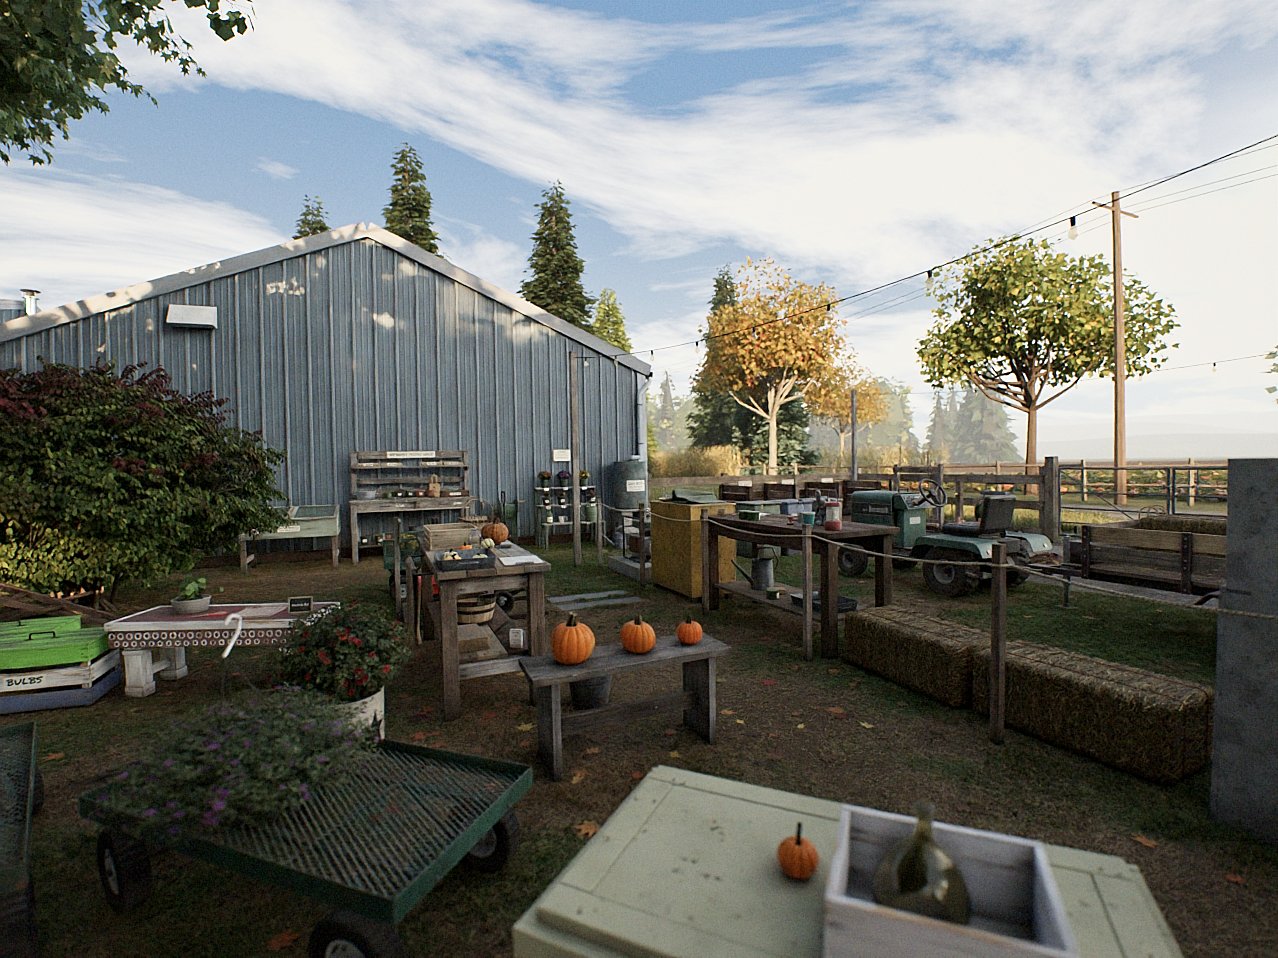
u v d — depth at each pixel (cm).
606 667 253.0
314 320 854.2
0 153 430.1
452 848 149.7
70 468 438.0
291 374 843.5
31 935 142.2
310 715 176.0
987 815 212.4
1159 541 388.6
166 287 773.9
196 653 421.6
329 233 853.5
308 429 853.7
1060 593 559.4
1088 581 609.9
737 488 1067.3
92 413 478.0
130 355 764.8
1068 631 433.0
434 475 903.9
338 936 136.2
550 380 997.0
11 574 433.8
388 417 897.8
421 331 914.9
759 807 150.5
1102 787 225.5
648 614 520.8
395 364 900.5
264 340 828.7
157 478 476.4
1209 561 363.1
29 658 313.5
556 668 252.8
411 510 913.4
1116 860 123.7
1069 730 255.8
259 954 154.5
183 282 781.7
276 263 832.3
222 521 565.6
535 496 979.4
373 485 890.7
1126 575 407.5
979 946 84.5
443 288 926.8
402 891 132.0
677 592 606.3
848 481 1229.3
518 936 114.6
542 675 244.5
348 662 251.0
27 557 438.7
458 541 387.0
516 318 974.8
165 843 155.9
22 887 137.9
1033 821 207.2
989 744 266.7
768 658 395.0
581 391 1022.5
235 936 160.2
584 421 1023.4
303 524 767.4
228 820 161.5
